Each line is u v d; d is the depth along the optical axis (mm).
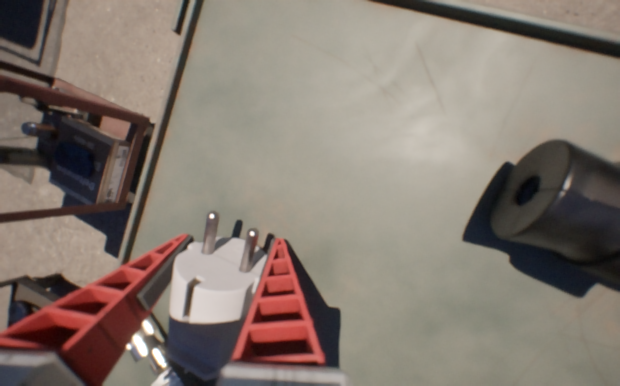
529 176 72
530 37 83
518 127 85
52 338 66
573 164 55
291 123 106
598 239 56
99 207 959
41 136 1006
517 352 89
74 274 1366
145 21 1143
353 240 102
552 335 86
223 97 114
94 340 61
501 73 85
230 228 117
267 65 108
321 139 103
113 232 1271
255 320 66
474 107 88
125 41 1180
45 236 1412
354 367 105
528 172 73
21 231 1466
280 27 105
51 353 51
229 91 113
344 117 100
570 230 57
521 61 84
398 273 98
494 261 89
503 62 85
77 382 56
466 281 92
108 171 947
